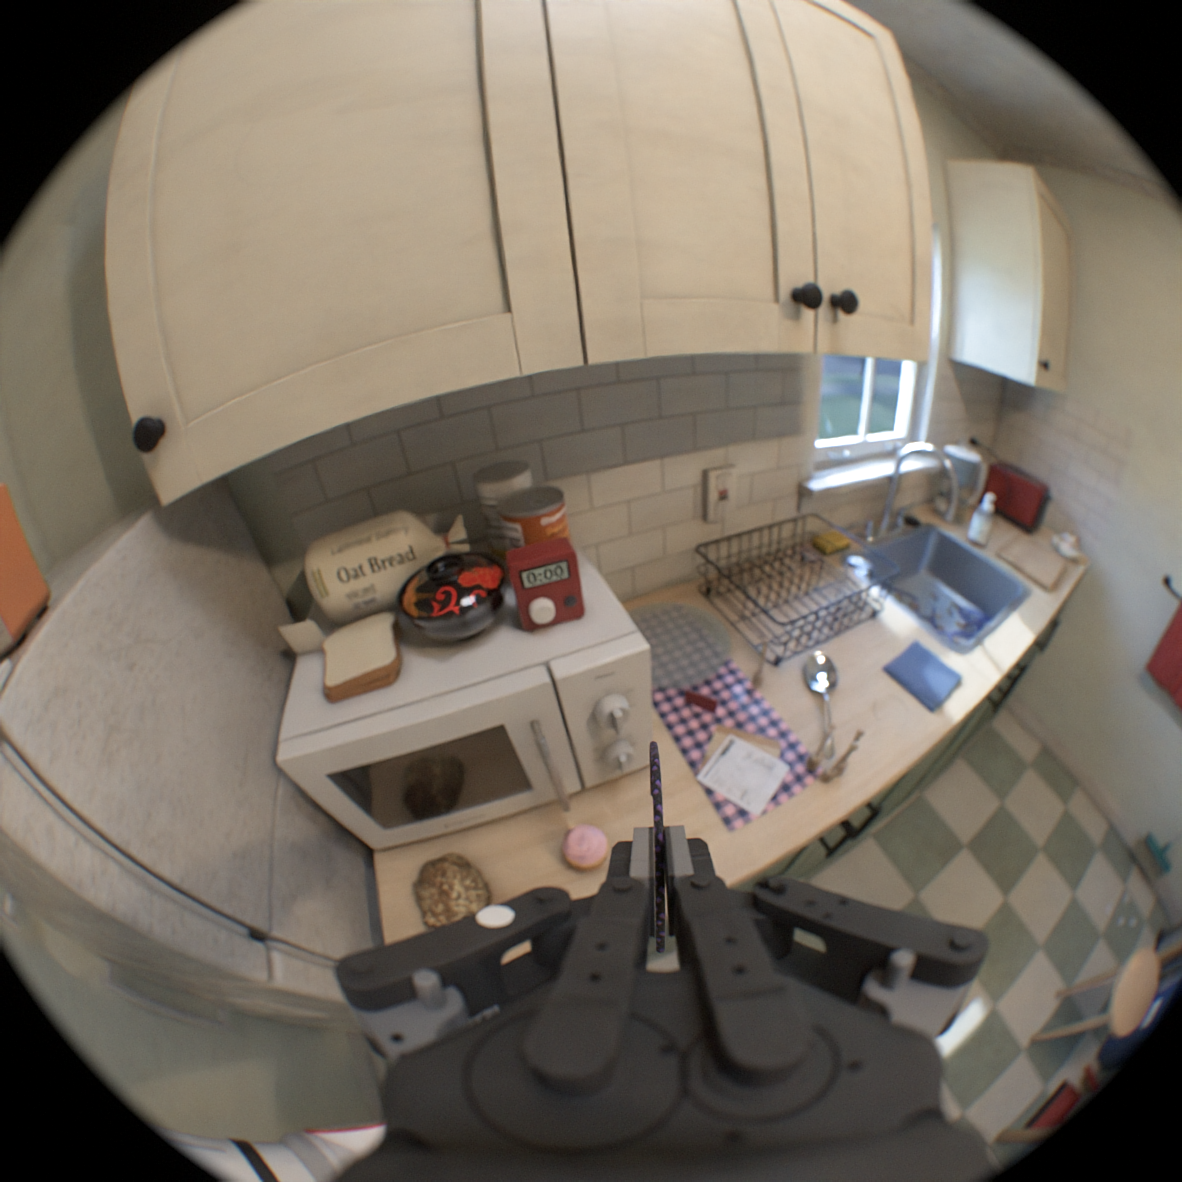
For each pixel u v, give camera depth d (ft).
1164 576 1.878
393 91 0.475
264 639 1.693
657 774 0.473
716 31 0.491
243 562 1.632
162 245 0.431
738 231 1.081
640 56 0.573
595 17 0.412
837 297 1.280
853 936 0.187
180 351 0.669
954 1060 1.342
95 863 0.327
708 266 1.137
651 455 2.603
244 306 0.710
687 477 2.787
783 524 3.372
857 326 1.412
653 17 0.437
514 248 0.918
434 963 0.189
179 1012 0.645
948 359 3.034
